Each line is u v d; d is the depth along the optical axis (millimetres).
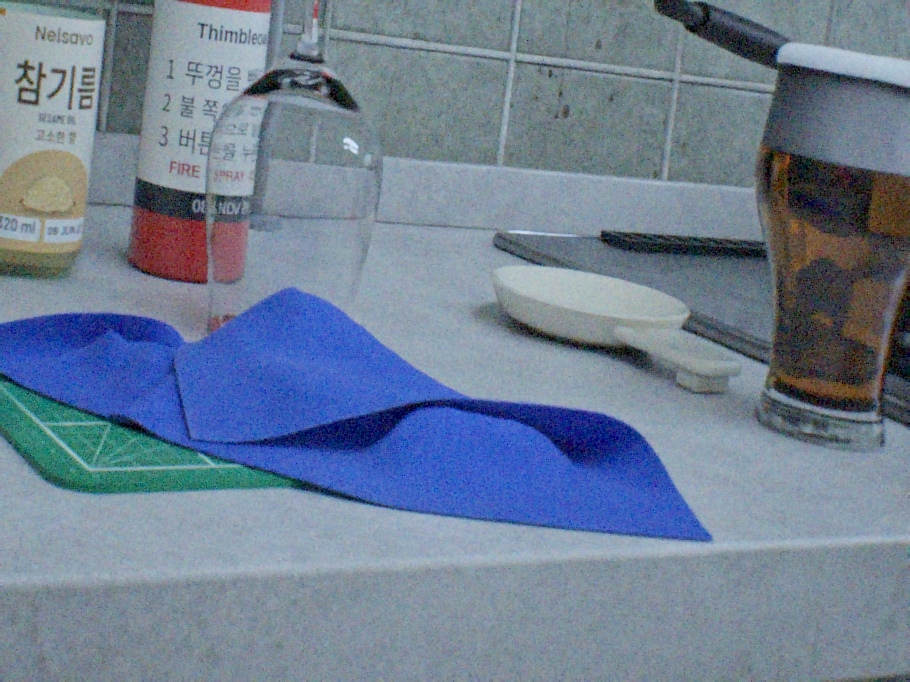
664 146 1396
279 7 1149
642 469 712
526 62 1321
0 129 894
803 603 681
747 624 668
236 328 727
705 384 894
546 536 635
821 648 689
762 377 955
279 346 717
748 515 700
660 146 1393
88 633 531
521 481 688
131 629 538
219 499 617
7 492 590
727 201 1418
